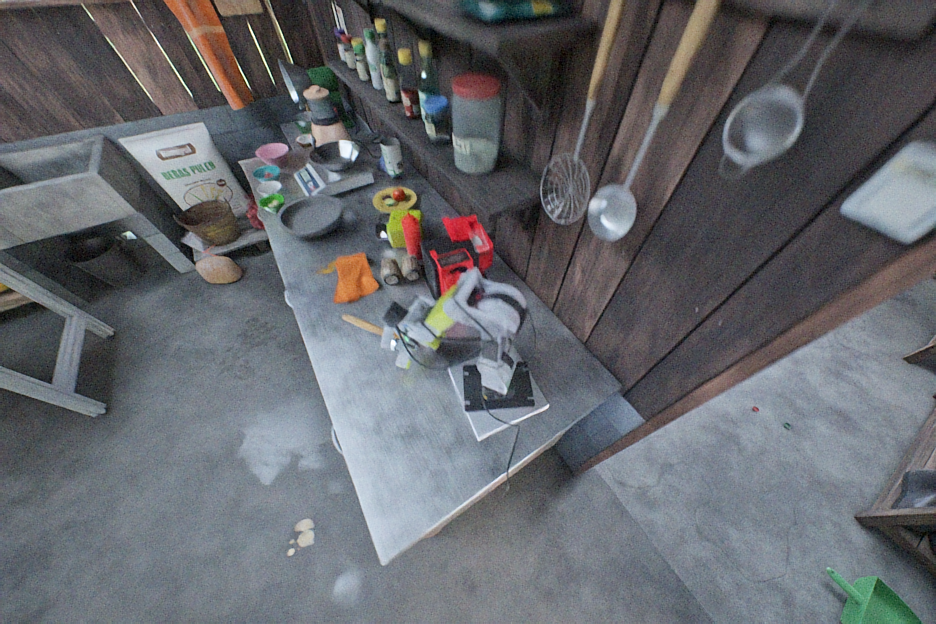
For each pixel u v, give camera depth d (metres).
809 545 1.275
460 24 0.478
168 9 1.627
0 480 1.355
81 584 1.158
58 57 1.548
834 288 0.390
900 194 0.294
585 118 0.531
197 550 1.225
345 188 1.330
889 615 1.151
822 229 0.377
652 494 1.374
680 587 1.188
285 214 1.172
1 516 1.278
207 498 1.331
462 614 1.130
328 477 1.388
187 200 2.053
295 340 1.813
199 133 1.926
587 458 1.226
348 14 1.376
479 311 0.515
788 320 0.447
